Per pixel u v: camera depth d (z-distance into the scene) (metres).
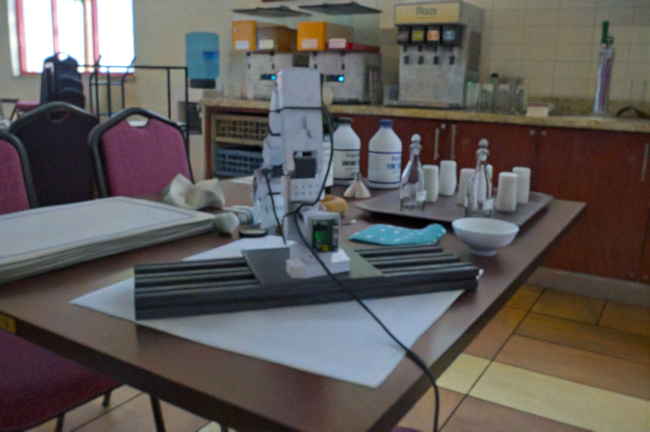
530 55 3.455
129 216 1.082
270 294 0.713
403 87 3.550
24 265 0.793
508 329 2.526
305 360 0.584
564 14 3.312
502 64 3.553
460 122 3.080
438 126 3.149
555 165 2.863
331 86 3.806
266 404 0.502
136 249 0.963
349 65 3.709
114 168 1.706
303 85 0.776
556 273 2.958
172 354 0.591
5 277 0.769
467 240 0.959
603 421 1.826
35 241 0.894
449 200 1.444
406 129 3.251
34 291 0.756
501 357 2.261
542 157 2.889
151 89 5.214
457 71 3.355
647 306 2.815
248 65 4.032
